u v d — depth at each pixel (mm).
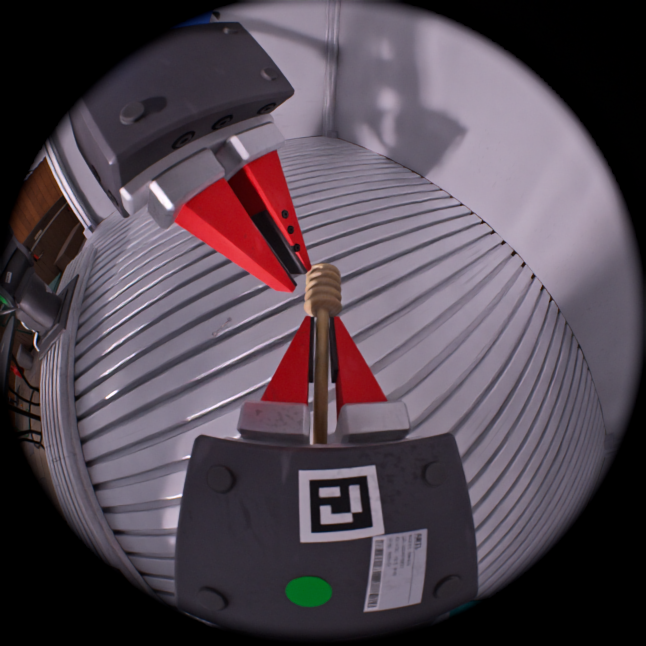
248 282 209
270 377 163
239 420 53
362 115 398
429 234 261
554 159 98
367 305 198
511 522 71
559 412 126
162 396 147
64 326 134
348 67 280
